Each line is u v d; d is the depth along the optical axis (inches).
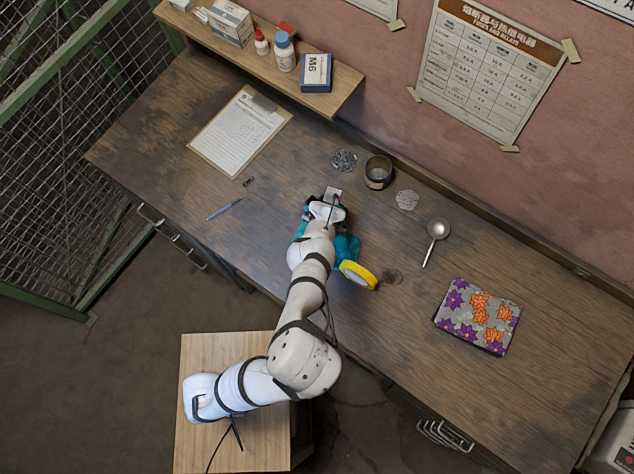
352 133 62.29
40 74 57.75
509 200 54.06
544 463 50.46
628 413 64.83
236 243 60.58
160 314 93.14
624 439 63.42
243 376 36.72
